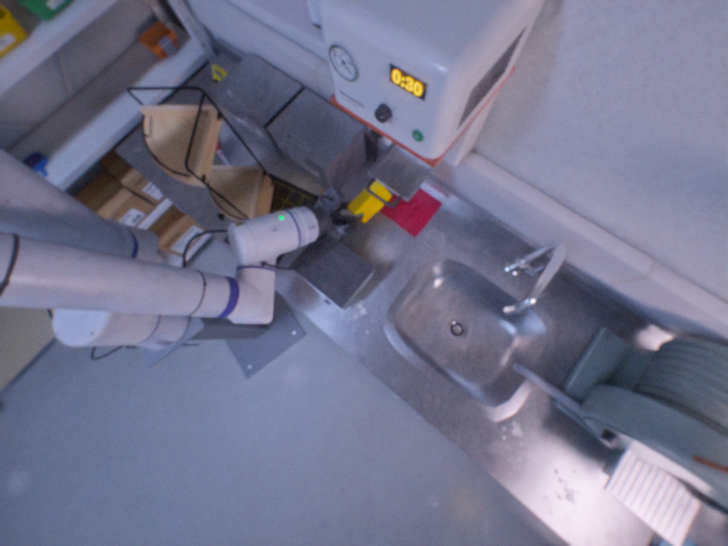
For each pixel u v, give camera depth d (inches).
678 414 20.87
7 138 43.38
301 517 60.36
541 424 31.02
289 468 62.80
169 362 70.23
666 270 24.59
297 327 69.95
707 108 15.19
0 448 67.63
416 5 12.78
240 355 69.11
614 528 28.36
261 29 34.61
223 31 39.16
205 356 70.05
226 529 60.66
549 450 30.37
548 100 20.19
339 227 30.47
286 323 70.36
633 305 31.73
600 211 24.73
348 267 32.46
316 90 35.63
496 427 31.21
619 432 22.91
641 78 15.97
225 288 24.60
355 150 36.02
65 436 67.39
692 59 14.14
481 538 57.53
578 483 29.48
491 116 24.29
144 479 64.04
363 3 13.01
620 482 24.93
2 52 32.20
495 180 27.70
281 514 60.72
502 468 30.22
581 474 29.66
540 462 30.15
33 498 64.48
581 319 33.46
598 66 16.80
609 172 21.45
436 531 58.29
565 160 23.04
